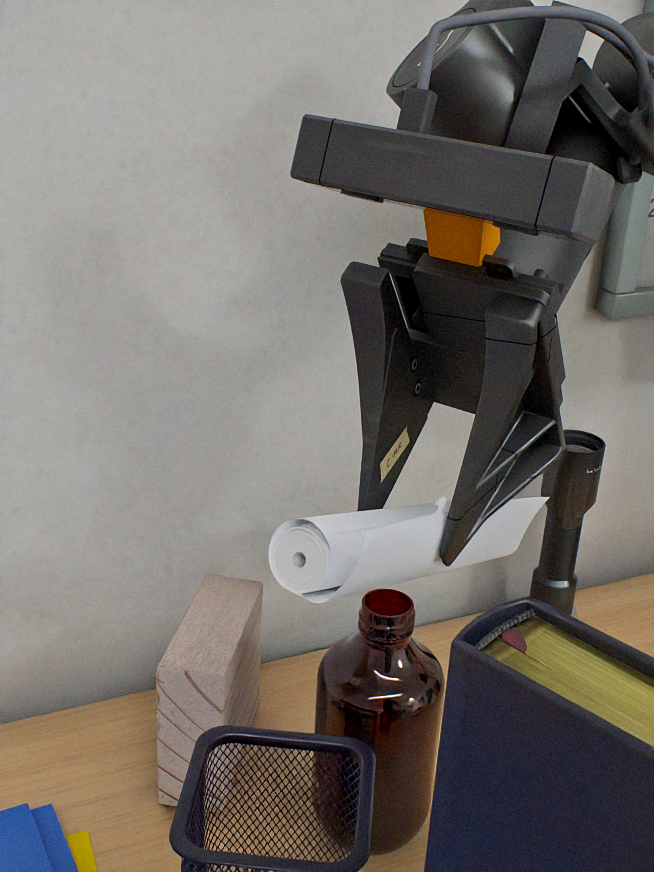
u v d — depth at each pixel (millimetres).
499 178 394
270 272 602
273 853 549
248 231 586
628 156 504
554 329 442
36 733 622
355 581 425
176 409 612
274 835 507
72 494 605
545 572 724
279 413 642
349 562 434
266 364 624
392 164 416
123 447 607
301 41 557
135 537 634
